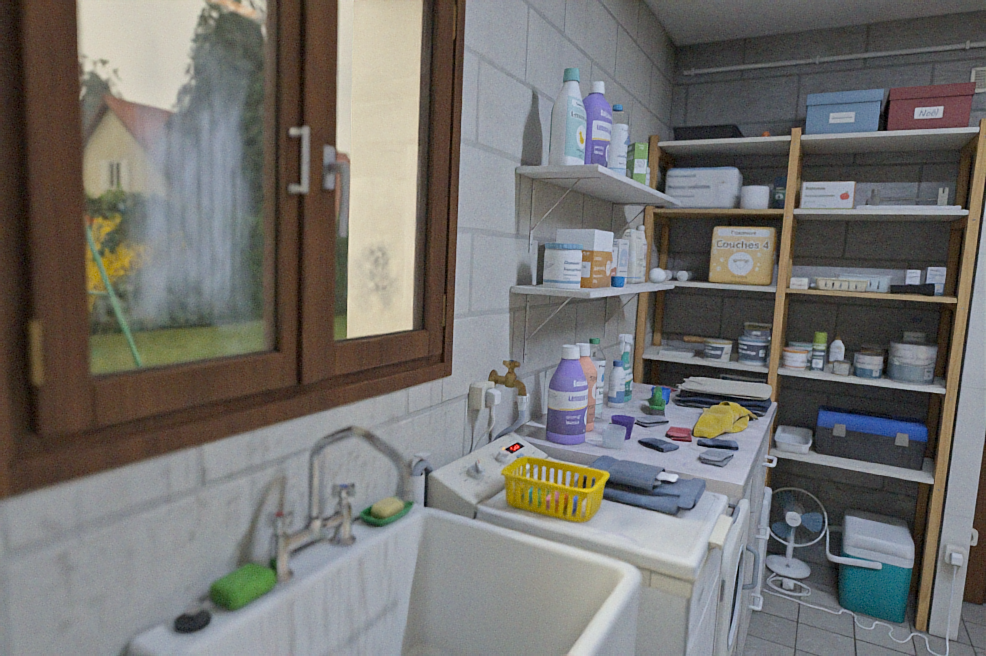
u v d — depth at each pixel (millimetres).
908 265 2725
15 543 710
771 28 2831
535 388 1975
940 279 2528
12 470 692
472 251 1552
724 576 1592
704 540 1210
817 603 2640
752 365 2735
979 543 2667
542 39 1785
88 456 764
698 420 1890
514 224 1739
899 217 2542
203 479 923
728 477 1514
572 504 1256
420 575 1289
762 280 2722
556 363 2114
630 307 2840
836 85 2801
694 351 2963
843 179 2817
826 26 2778
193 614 866
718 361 2797
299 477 1096
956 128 2299
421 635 1303
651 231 2872
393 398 1316
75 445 760
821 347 2617
